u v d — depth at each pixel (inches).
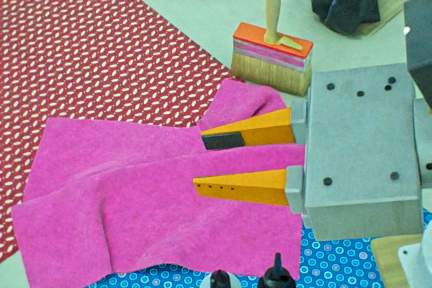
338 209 23.82
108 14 50.15
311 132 25.58
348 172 24.24
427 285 35.40
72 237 40.45
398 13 49.38
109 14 50.15
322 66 47.00
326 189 24.05
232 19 49.55
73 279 39.19
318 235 24.81
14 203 42.05
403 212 23.60
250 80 46.35
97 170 42.26
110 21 49.78
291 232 40.33
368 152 24.52
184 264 38.98
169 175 41.98
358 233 24.53
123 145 43.92
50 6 50.79
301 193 24.83
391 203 23.37
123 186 41.70
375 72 26.49
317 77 27.01
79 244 40.14
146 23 49.56
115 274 39.38
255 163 42.45
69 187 41.53
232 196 26.15
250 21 49.39
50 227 40.65
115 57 47.96
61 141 44.21
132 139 44.14
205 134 27.41
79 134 44.50
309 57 44.02
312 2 49.19
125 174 41.81
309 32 48.66
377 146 24.57
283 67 44.56
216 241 40.03
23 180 42.90
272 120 26.94
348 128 25.30
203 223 40.46
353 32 48.54
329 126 25.55
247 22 49.35
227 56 47.73
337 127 25.44
